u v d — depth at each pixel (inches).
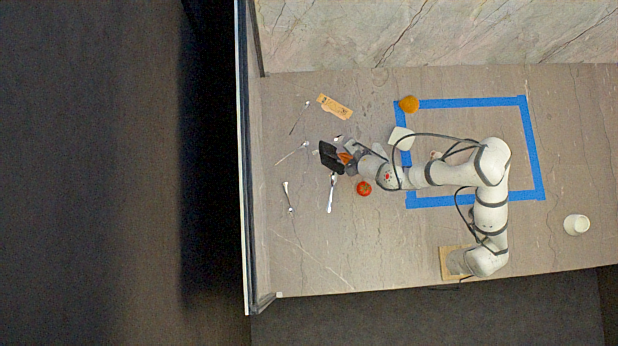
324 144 69.48
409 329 93.60
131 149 27.77
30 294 15.54
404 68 74.12
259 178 56.63
